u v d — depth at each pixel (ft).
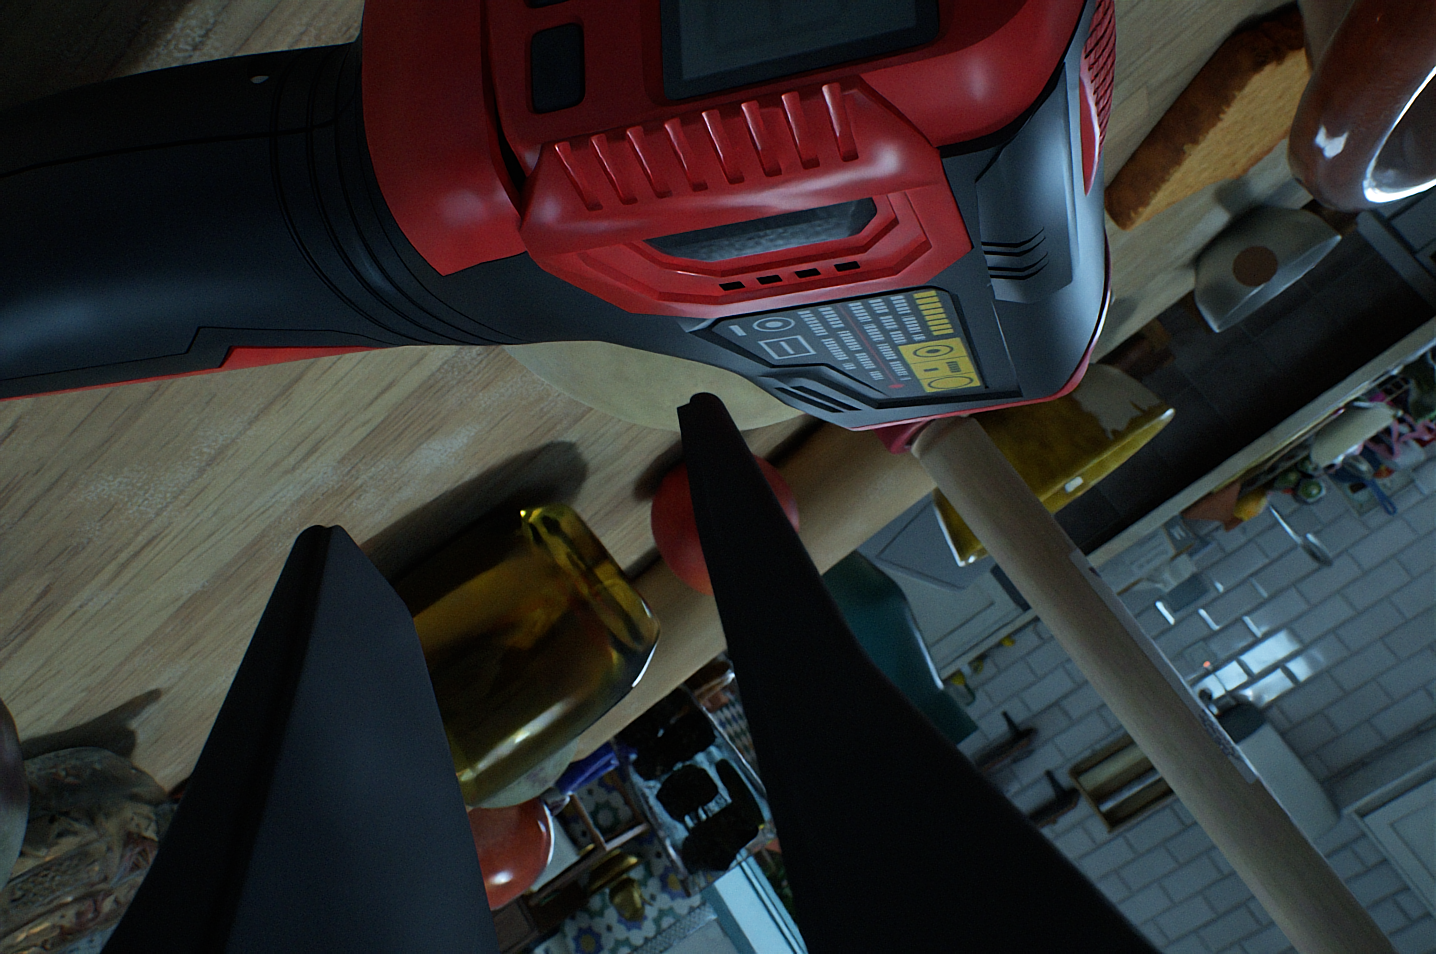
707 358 0.451
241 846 0.206
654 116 0.292
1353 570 12.724
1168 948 13.321
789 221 0.320
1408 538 12.538
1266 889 1.056
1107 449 2.158
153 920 0.198
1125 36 1.185
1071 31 0.283
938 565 6.760
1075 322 0.475
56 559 0.841
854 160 0.295
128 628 1.000
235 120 0.396
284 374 0.809
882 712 0.181
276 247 0.398
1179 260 2.336
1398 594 12.558
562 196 0.313
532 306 0.388
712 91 0.292
